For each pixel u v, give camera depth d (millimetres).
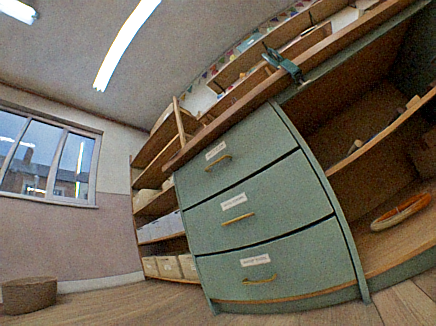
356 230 458
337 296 220
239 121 564
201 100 1819
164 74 1805
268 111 477
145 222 1684
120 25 990
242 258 416
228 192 512
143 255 1392
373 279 173
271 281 335
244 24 1441
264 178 440
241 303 372
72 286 584
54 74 963
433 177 214
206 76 1889
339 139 751
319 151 830
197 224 570
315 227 312
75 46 888
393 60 370
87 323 250
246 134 516
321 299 246
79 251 852
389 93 509
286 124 430
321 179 334
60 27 610
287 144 415
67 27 661
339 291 223
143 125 2482
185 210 664
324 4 730
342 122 748
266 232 394
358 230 443
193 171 648
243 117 550
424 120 330
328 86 505
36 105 925
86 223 1076
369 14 195
